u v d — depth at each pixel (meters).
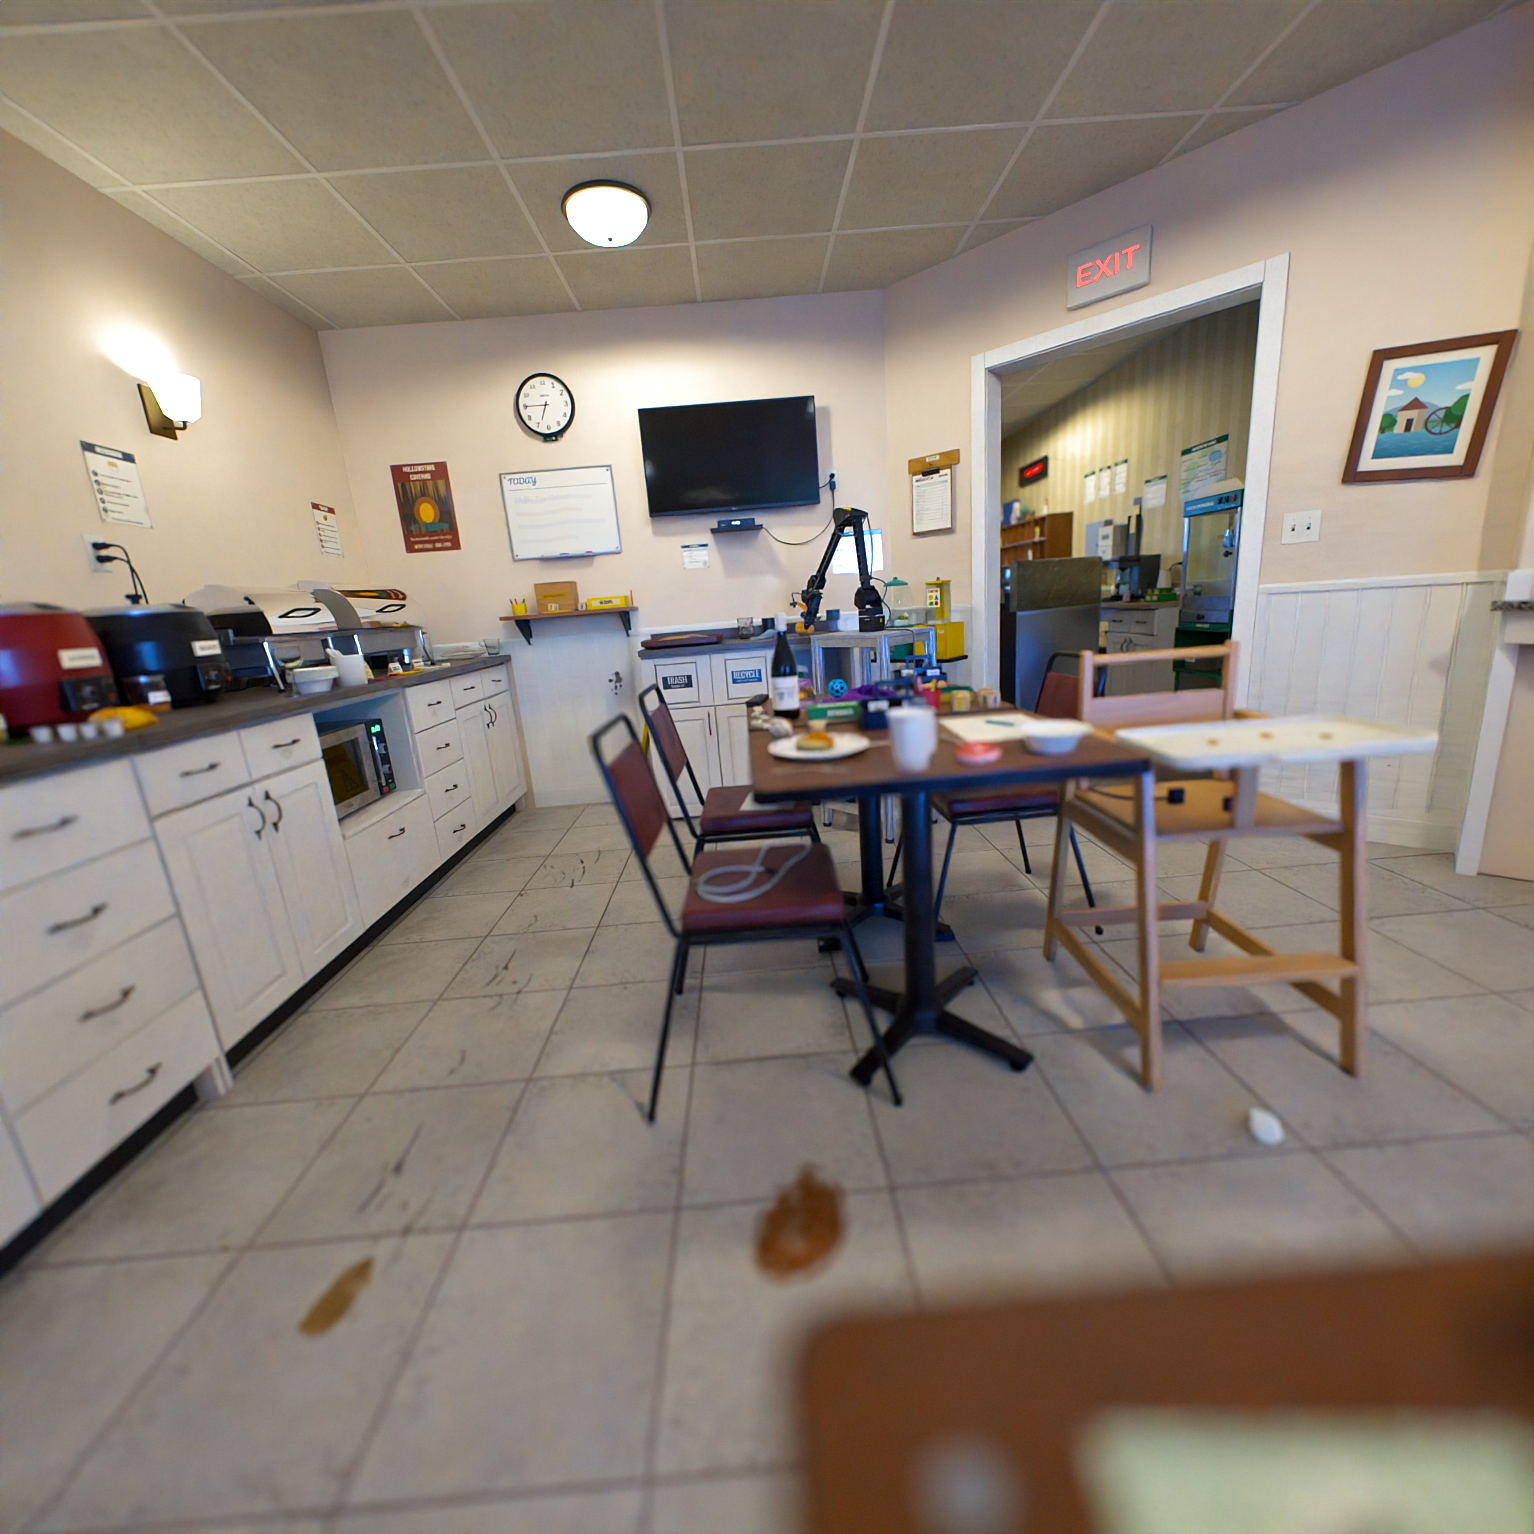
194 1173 1.421
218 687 2.056
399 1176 1.370
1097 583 4.441
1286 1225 1.121
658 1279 1.116
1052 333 2.941
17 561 1.891
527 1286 1.122
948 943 2.099
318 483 3.299
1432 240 2.160
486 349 3.439
